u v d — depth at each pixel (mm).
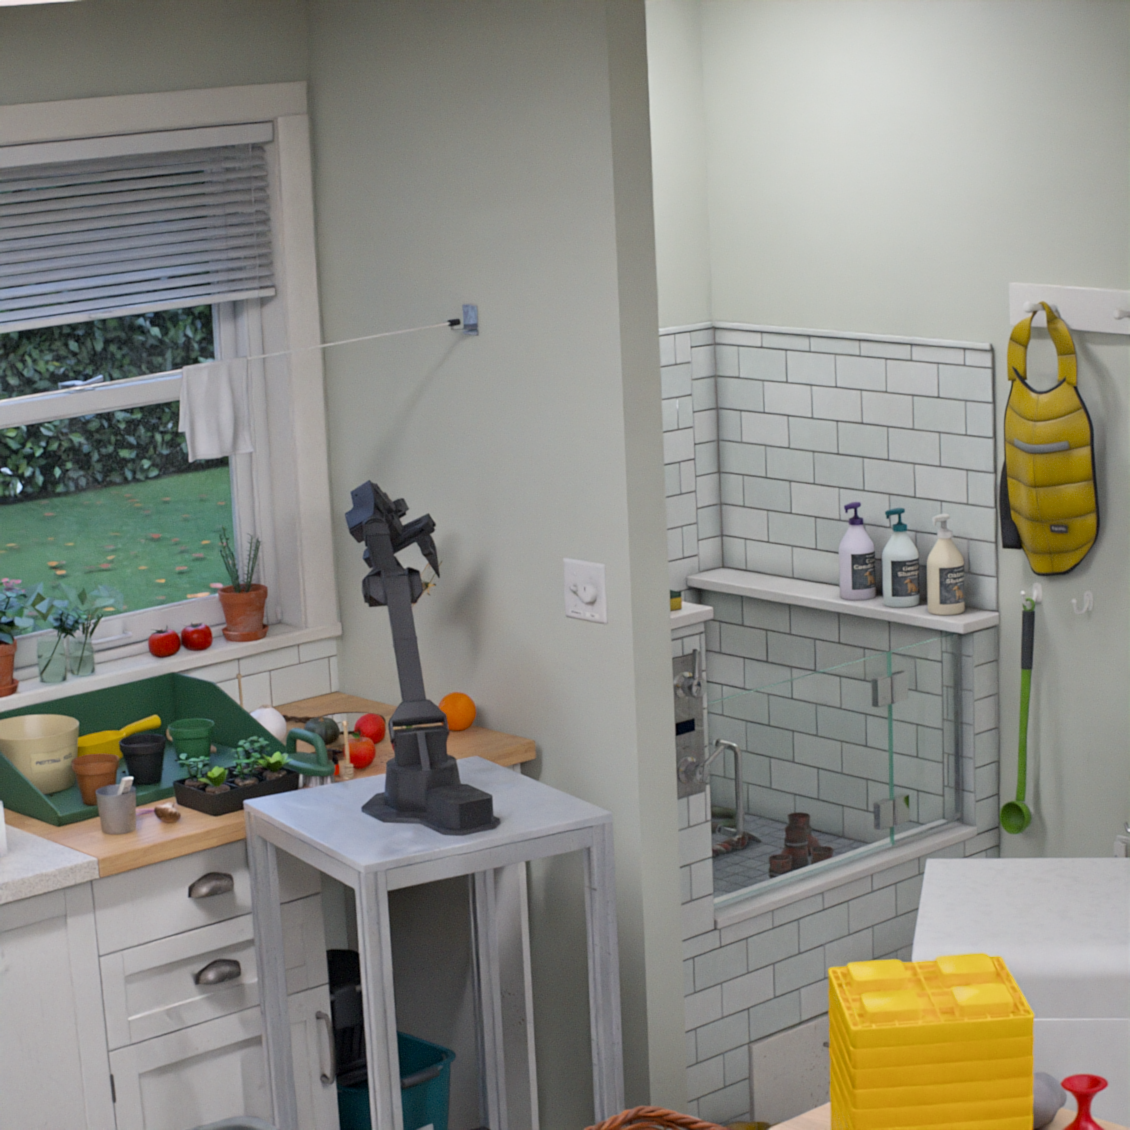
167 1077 4998
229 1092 5098
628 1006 5422
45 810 5018
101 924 4855
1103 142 5621
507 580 5482
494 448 5446
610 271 5118
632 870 5347
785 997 5725
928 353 6064
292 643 5811
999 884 4539
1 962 4731
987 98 5829
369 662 5863
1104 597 5821
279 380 5769
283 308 5720
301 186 5692
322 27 5635
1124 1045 4198
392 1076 4663
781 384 6411
